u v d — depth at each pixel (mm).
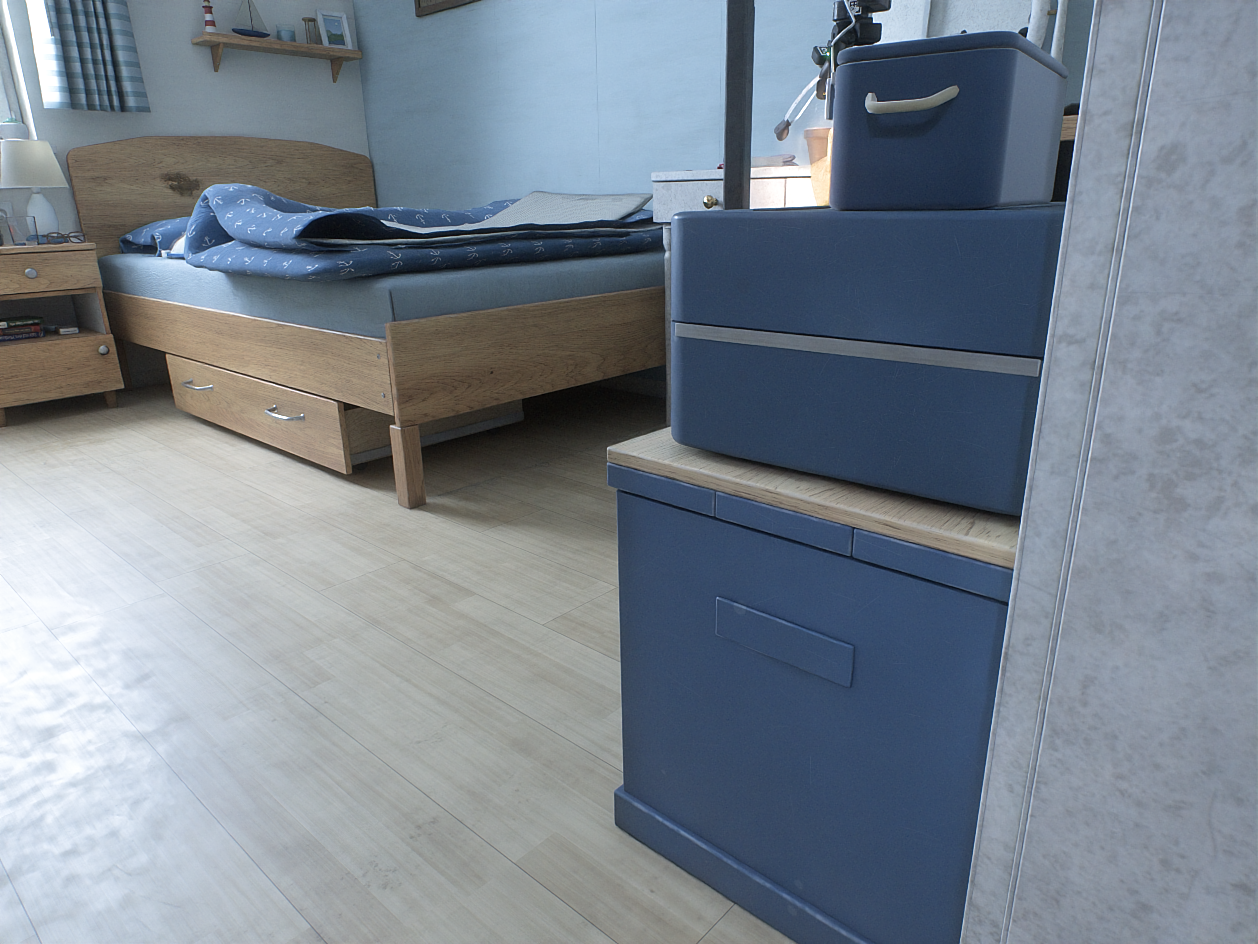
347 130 3774
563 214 2791
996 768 453
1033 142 649
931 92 581
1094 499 373
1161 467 352
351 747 1102
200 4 3232
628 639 869
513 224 2857
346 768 1061
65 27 2811
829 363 658
